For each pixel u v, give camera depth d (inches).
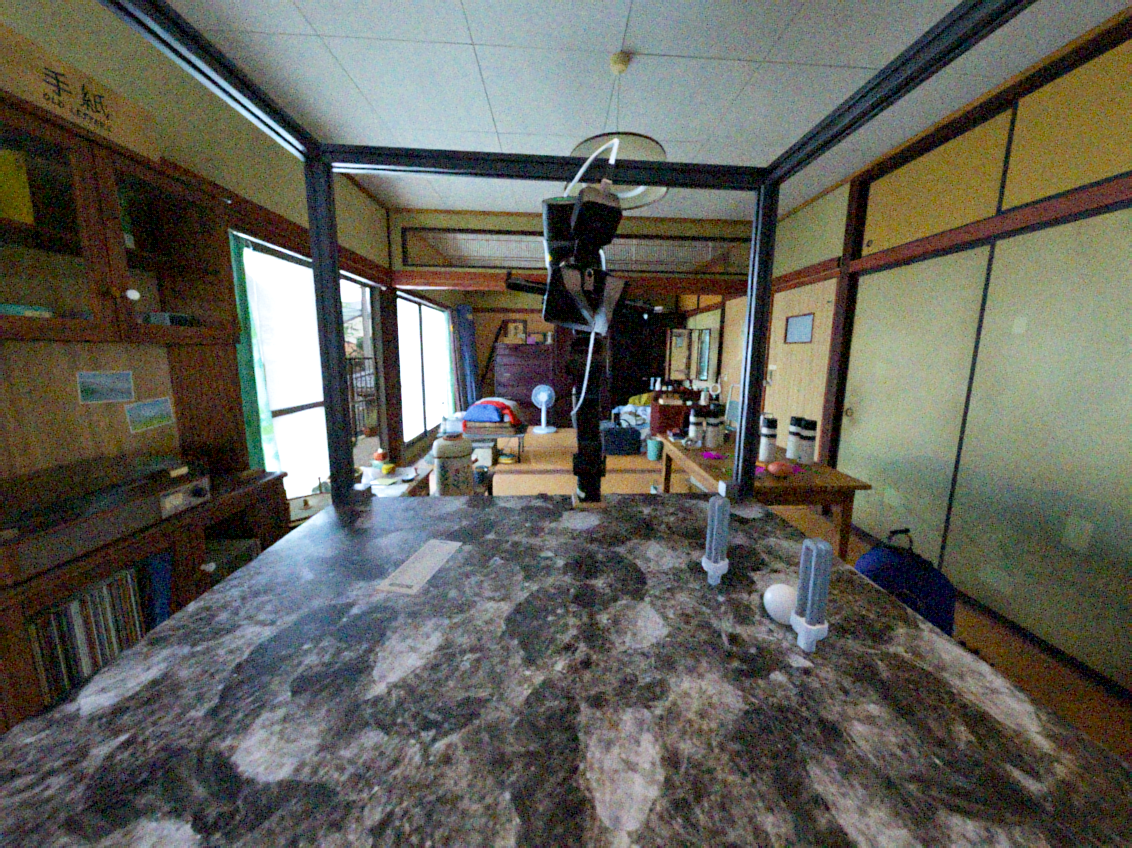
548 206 16.68
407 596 22.20
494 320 237.81
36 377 40.13
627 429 168.85
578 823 11.60
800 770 13.17
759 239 34.79
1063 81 57.18
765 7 51.07
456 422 157.58
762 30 54.73
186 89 57.58
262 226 72.45
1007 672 54.71
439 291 183.40
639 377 224.52
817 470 62.08
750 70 62.52
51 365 41.33
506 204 121.55
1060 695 51.02
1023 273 62.11
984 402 67.72
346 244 102.05
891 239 88.37
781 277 127.44
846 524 57.67
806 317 116.89
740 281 135.09
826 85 65.67
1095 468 53.60
